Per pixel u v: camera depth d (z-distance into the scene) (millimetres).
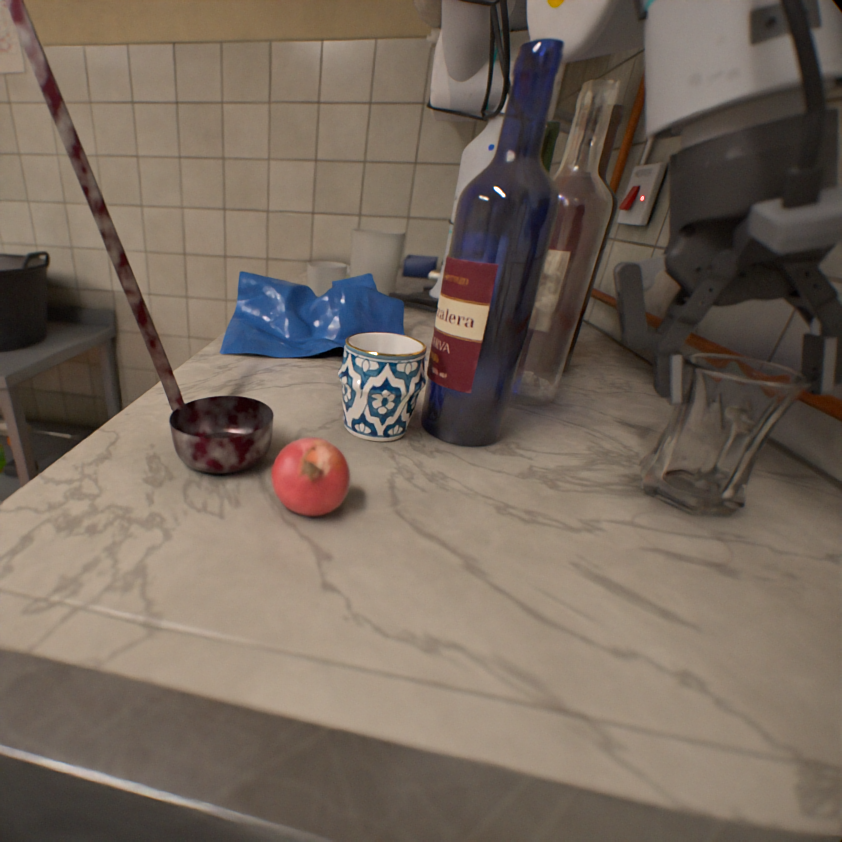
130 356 1864
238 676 214
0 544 286
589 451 423
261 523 314
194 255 1639
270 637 233
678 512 343
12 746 181
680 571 287
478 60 737
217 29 1351
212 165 1504
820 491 376
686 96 265
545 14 355
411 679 217
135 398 1942
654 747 192
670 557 298
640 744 193
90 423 2047
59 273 1777
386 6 1250
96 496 334
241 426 419
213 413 416
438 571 279
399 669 220
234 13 1327
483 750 189
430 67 1282
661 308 663
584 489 366
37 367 1419
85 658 219
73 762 177
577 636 240
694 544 310
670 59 268
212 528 307
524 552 297
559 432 457
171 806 169
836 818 168
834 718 205
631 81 842
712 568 290
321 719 197
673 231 306
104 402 1984
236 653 224
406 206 1437
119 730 188
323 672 217
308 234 1531
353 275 1027
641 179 731
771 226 231
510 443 432
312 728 192
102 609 245
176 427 387
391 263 991
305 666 220
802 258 235
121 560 278
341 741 188
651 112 291
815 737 198
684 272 305
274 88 1379
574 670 223
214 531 305
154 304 1749
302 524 315
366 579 271
